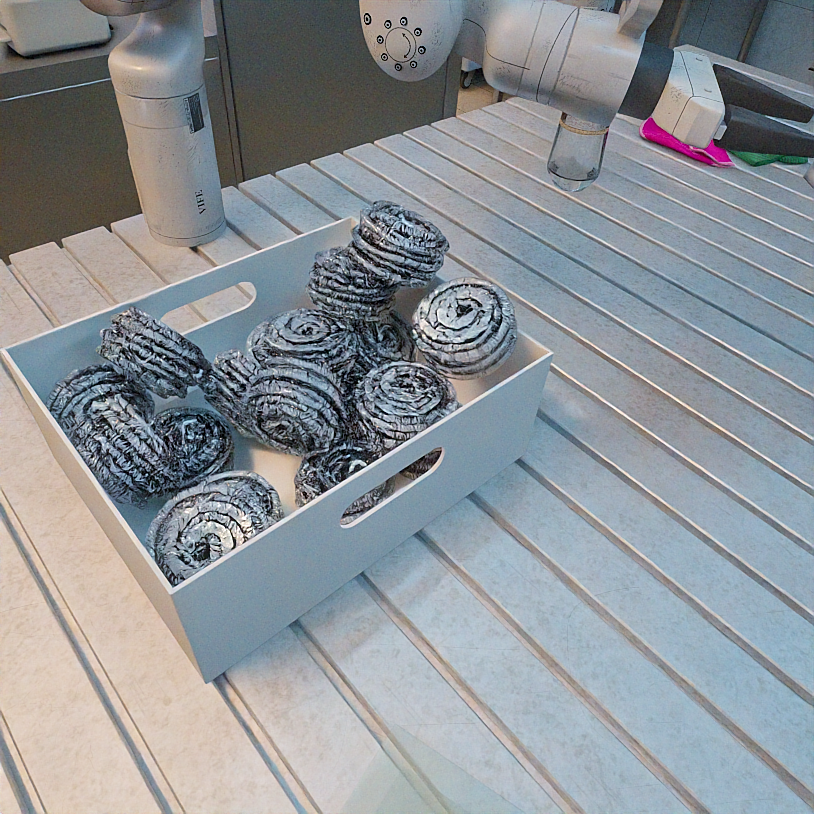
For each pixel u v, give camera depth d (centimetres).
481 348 48.4
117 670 44.0
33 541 50.4
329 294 56.6
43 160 124.1
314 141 163.8
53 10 114.7
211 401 53.8
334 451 51.9
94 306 70.3
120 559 49.7
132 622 46.4
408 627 48.4
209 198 76.9
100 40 122.2
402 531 51.0
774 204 96.6
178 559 40.6
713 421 63.9
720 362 70.2
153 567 36.2
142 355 48.7
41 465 55.4
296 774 40.4
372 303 56.1
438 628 47.5
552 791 41.6
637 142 108.4
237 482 49.1
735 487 58.3
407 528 51.3
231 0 131.4
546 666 47.2
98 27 120.6
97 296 71.5
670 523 55.2
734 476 59.2
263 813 38.8
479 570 51.0
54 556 49.6
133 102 67.3
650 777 41.5
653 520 55.3
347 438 53.9
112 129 129.1
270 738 41.7
